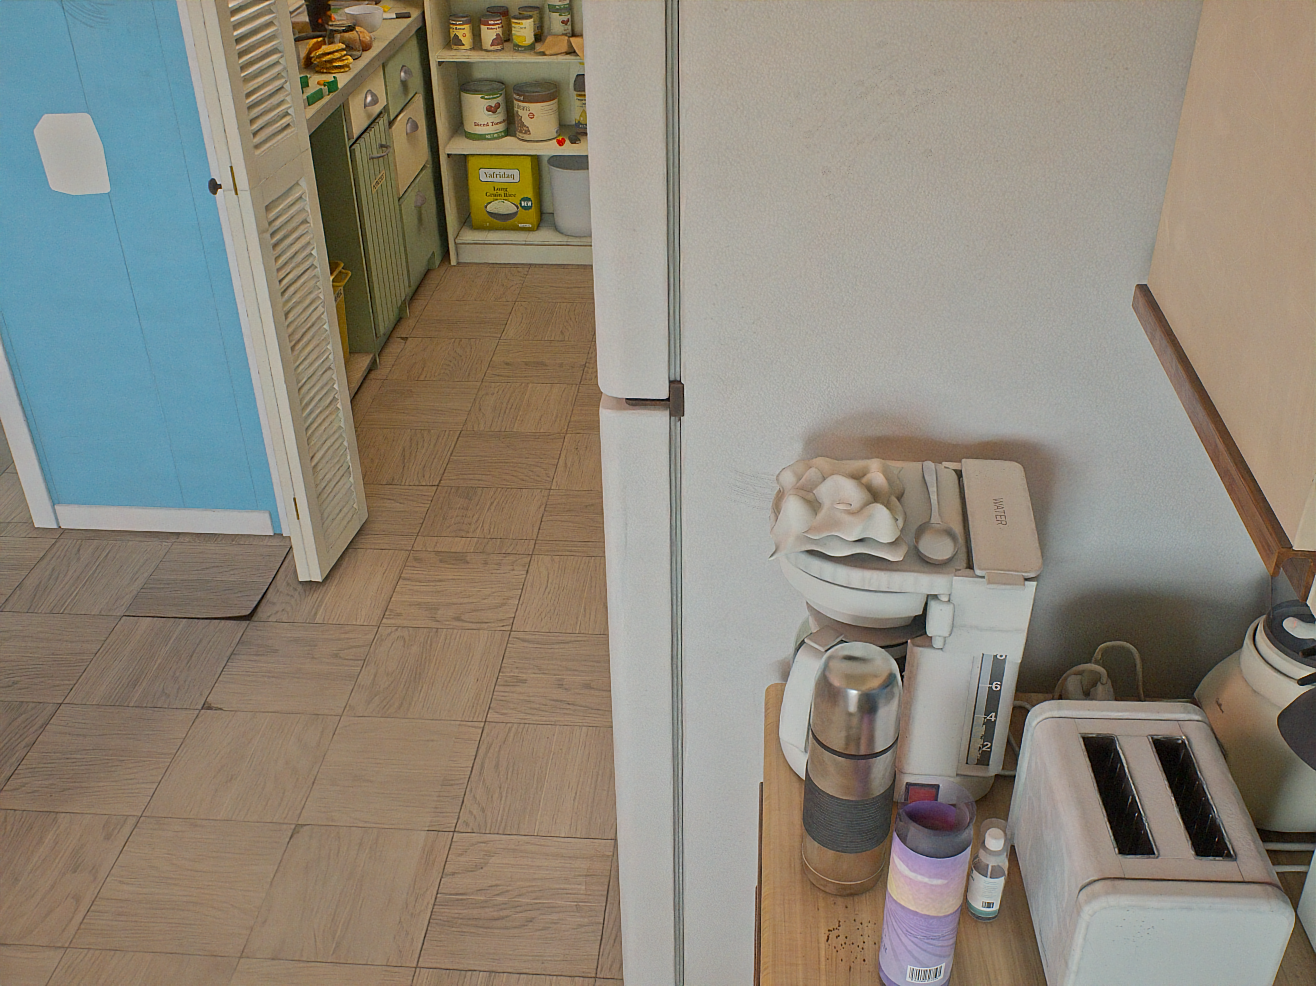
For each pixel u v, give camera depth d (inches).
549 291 181.75
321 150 147.48
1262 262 33.46
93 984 85.85
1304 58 31.24
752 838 64.29
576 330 170.79
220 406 123.65
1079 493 52.53
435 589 122.62
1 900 91.88
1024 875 45.73
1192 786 42.58
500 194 188.03
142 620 119.13
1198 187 38.82
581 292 181.31
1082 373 49.74
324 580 124.07
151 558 127.55
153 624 118.60
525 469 140.99
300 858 94.81
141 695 110.31
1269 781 47.08
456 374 160.44
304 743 105.07
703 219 47.66
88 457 127.91
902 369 50.23
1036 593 55.26
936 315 48.95
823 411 51.46
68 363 122.44
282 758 103.64
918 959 40.86
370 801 99.55
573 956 87.25
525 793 100.06
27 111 109.76
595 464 141.70
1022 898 45.98
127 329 120.04
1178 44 43.20
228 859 94.82
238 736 105.87
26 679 112.26
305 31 162.00
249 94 102.37
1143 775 42.00
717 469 53.24
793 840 48.40
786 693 47.67
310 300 115.36
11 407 124.96
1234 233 35.60
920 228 47.21
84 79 107.93
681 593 57.68
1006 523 45.62
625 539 55.42
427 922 89.79
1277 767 46.85
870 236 47.52
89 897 92.01
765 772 51.88
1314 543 30.70
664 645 58.29
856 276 48.37
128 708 108.93
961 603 44.12
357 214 151.61
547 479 139.17
